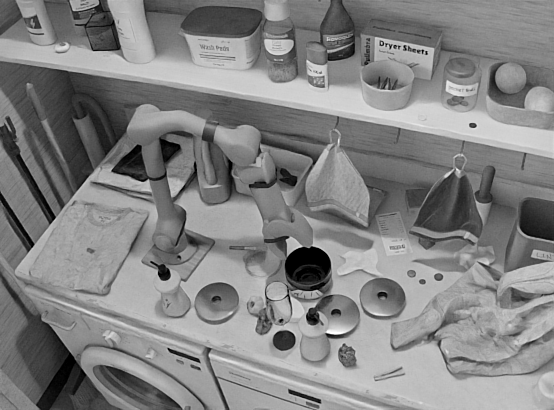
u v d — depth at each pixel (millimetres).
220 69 1407
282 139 1801
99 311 1591
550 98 1133
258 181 1321
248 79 1368
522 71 1203
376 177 1766
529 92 1161
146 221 1730
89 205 1781
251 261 1596
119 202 1794
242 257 1608
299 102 1291
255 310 1454
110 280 1563
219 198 1725
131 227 1694
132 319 1526
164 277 1393
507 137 1160
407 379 1322
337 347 1396
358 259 1565
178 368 1636
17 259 1952
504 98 1238
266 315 1411
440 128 1194
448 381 1308
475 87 1175
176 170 1812
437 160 1651
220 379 1572
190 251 1600
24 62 1549
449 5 1299
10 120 1677
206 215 1725
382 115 1237
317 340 1318
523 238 1351
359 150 1726
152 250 1606
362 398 1358
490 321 1314
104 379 1930
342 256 1569
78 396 2215
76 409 2283
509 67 1205
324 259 1510
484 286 1385
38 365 2175
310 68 1274
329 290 1510
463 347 1302
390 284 1475
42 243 1706
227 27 1340
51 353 2240
